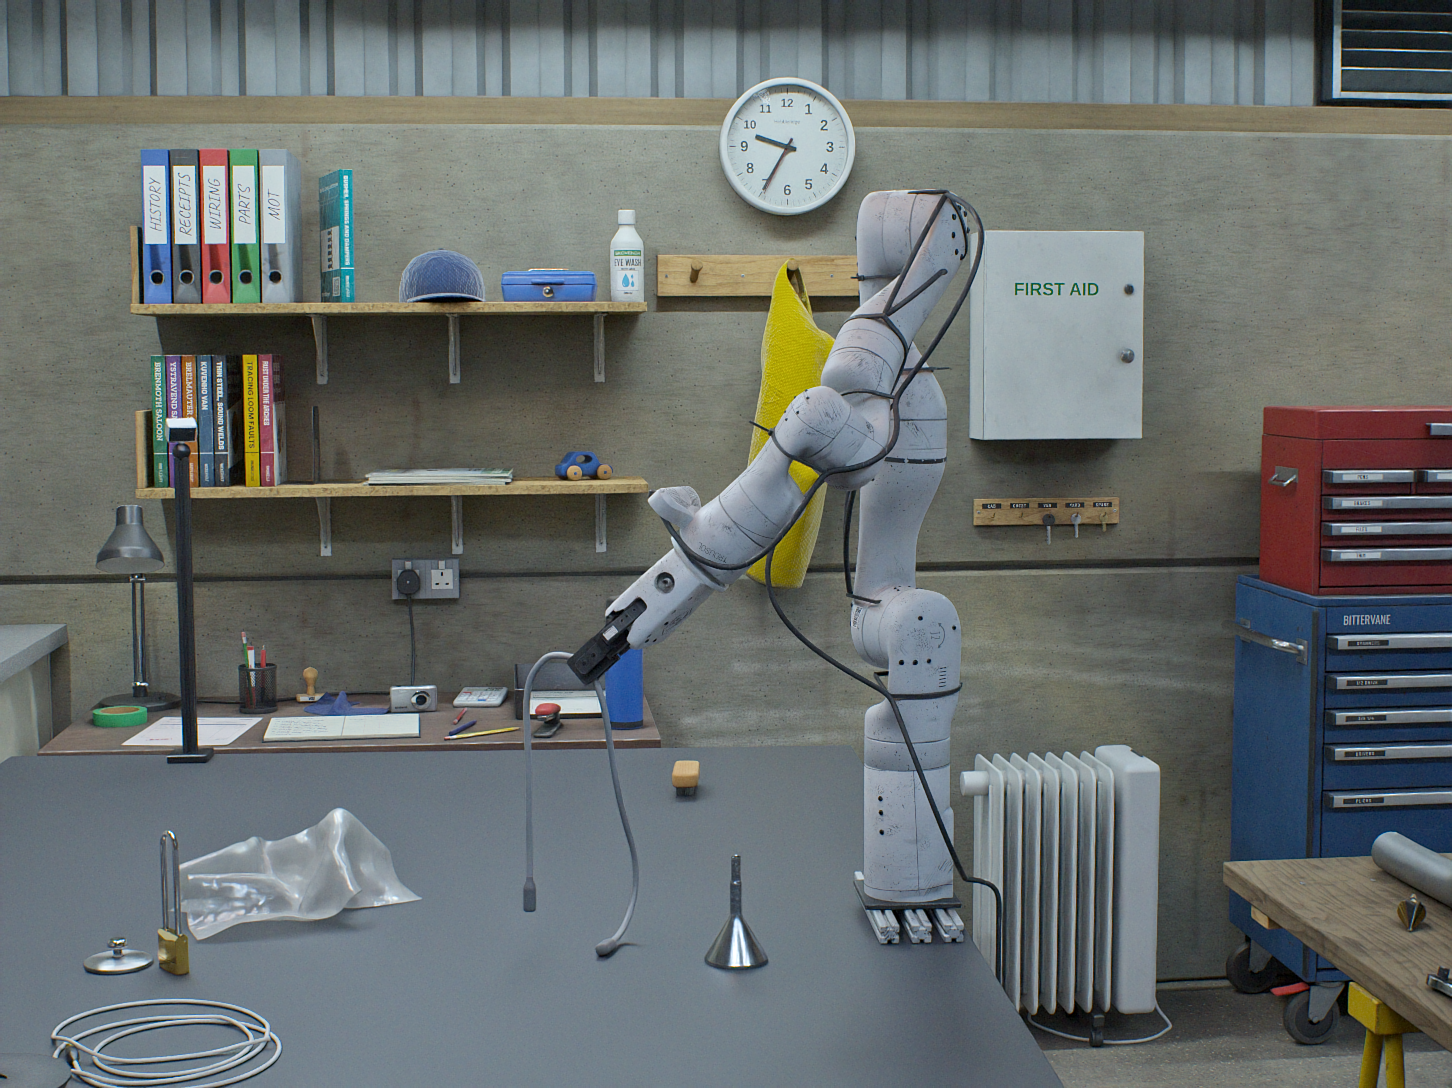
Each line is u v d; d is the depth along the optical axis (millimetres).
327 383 4297
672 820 2561
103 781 2804
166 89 4405
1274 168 4479
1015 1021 1772
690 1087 1615
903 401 2037
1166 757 4577
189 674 2940
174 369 4036
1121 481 4507
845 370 1887
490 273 4318
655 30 4521
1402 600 4068
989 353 4294
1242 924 4494
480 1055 1691
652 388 4377
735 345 4388
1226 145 4463
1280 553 4361
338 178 4023
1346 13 4622
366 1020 1782
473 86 4475
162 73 4401
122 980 1895
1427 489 4193
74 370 4243
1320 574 4187
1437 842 4124
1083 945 4208
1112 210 4449
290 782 2798
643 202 4339
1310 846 4092
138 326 4249
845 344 1908
